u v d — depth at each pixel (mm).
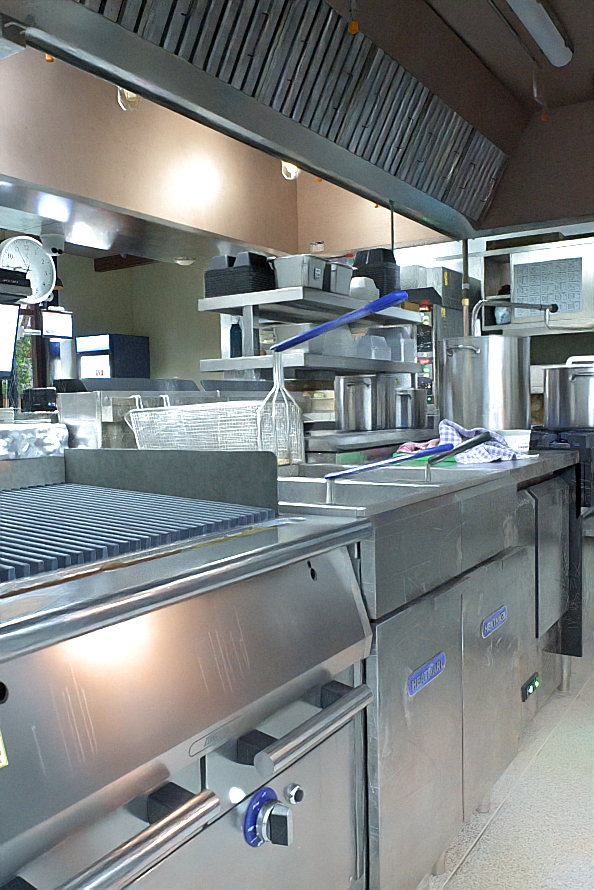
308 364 2414
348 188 3090
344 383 3354
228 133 2425
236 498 1354
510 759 1892
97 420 1596
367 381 3315
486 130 3572
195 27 2034
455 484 1602
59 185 3145
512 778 2128
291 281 2488
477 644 1677
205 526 1144
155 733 837
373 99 2793
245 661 990
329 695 1159
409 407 3581
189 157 3825
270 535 1106
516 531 1908
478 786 1695
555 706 2623
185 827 809
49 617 707
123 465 1504
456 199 3709
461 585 1509
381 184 3105
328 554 1222
